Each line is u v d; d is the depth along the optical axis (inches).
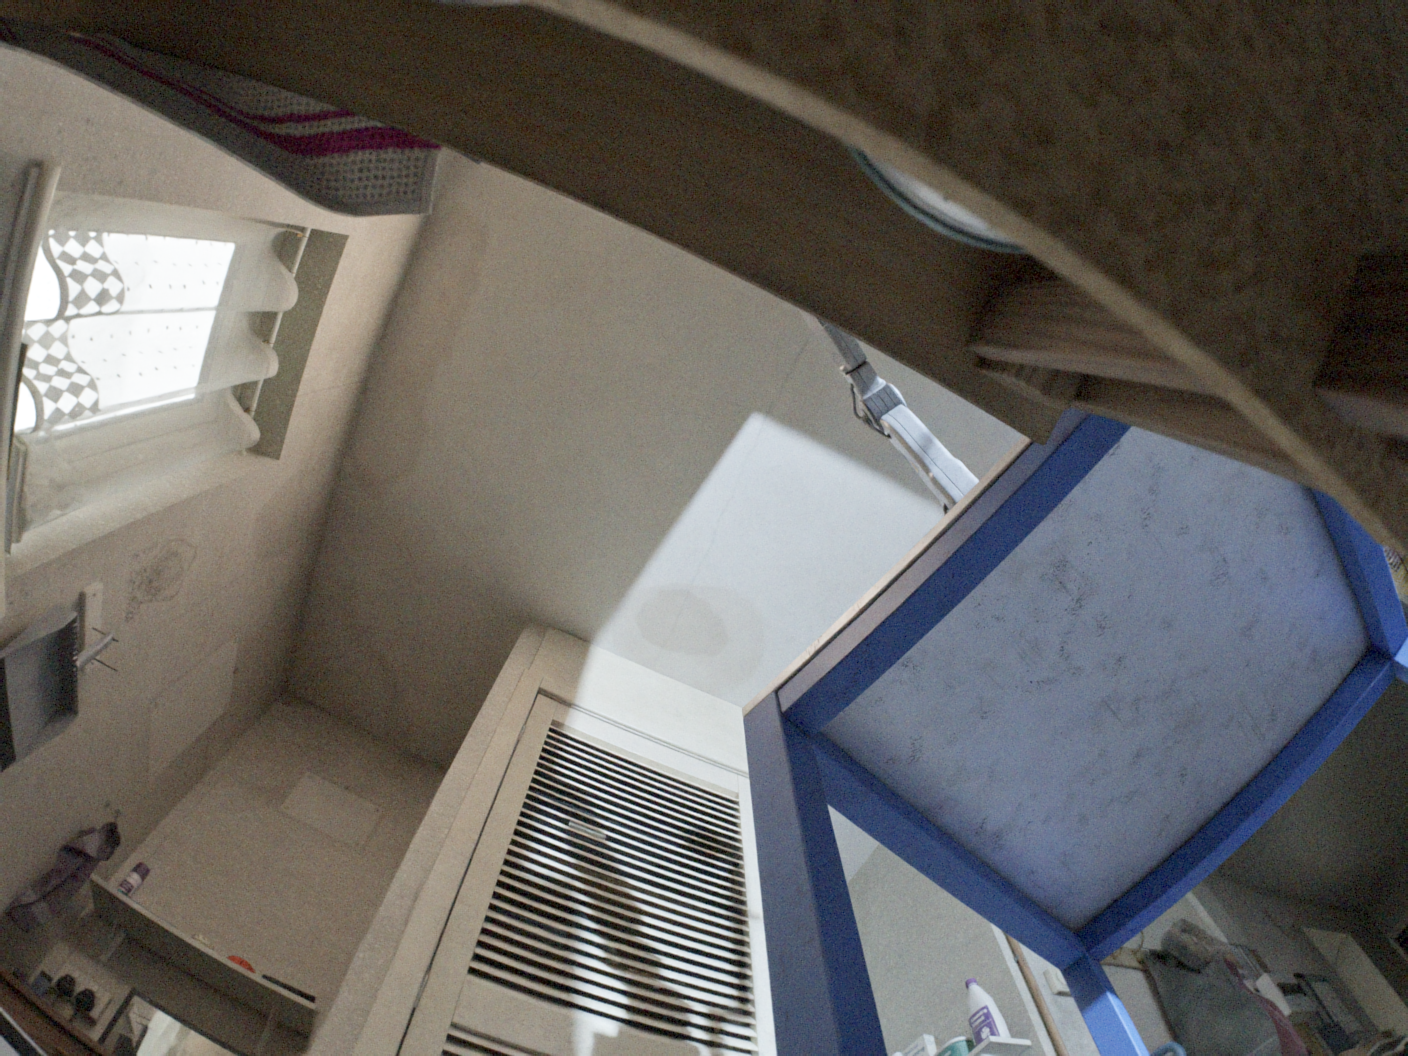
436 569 85.24
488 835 51.23
